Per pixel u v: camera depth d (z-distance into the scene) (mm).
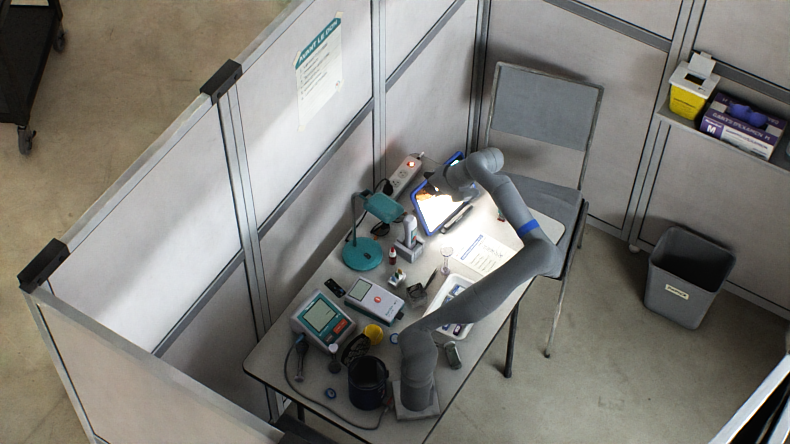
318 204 3675
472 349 3566
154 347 3128
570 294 4567
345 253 3752
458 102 4415
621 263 4653
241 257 3341
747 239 4272
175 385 2355
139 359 2372
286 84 3122
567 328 4477
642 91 4046
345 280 3714
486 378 4350
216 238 3164
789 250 4189
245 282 3455
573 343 4438
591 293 4570
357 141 3724
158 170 2746
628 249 4693
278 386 3492
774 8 3496
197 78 5247
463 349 3566
